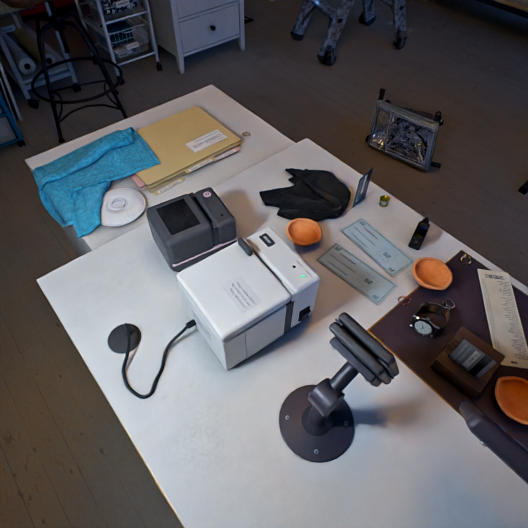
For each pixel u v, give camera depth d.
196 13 2.581
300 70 2.825
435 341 0.739
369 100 2.599
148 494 1.243
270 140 1.150
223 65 2.859
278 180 1.002
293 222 0.886
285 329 0.729
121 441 1.335
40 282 0.810
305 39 3.115
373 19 3.237
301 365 0.708
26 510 1.215
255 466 0.610
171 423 0.647
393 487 0.595
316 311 0.775
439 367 0.689
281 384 0.687
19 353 1.521
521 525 0.568
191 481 0.597
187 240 0.765
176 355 0.718
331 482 0.598
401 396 0.677
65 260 1.790
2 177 2.121
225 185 0.989
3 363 1.496
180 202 0.812
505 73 2.824
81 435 1.346
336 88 2.684
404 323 0.761
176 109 1.241
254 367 0.705
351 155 2.255
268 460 0.615
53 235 1.879
